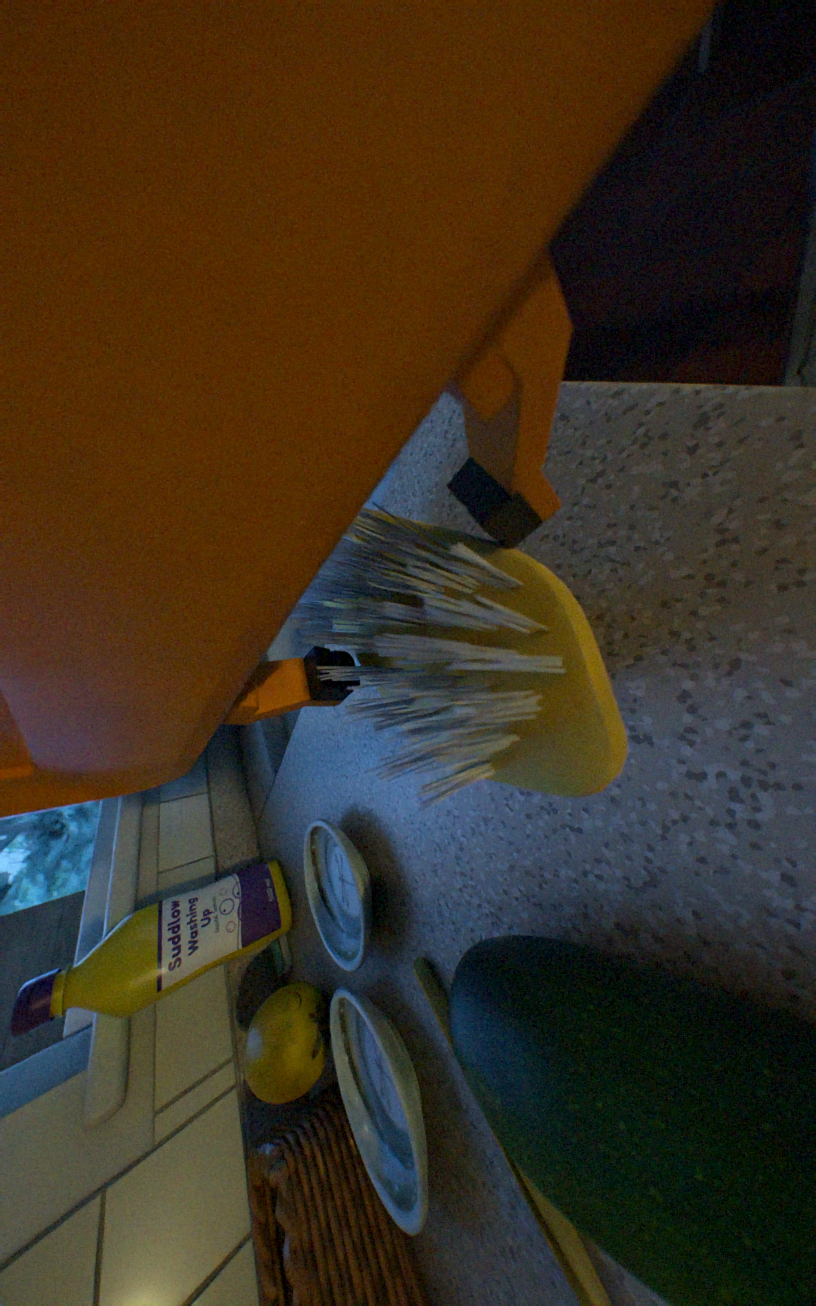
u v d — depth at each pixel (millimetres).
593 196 852
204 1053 268
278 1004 223
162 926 262
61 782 75
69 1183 198
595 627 100
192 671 54
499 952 88
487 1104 68
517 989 75
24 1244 177
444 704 54
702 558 79
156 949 247
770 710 68
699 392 79
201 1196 212
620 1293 81
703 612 78
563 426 110
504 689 64
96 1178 204
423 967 151
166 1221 199
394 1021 173
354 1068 183
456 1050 79
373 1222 152
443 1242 135
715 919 73
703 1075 50
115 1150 216
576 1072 59
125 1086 230
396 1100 156
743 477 72
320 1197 153
